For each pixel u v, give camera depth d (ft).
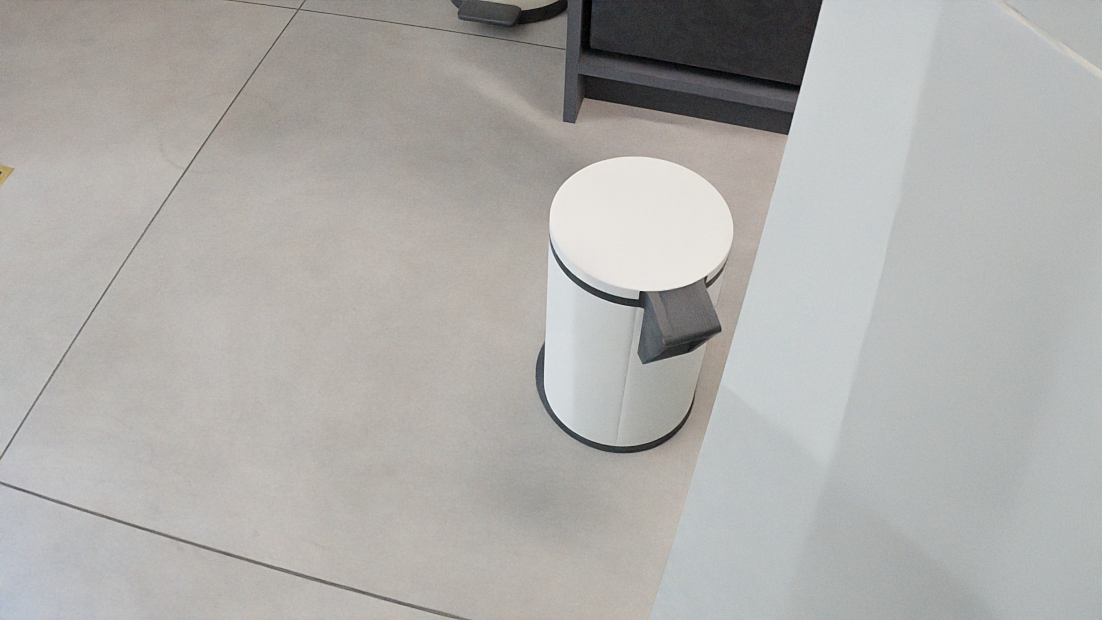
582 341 3.074
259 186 4.310
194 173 4.363
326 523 3.289
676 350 2.991
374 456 3.458
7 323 3.810
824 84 1.170
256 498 3.343
